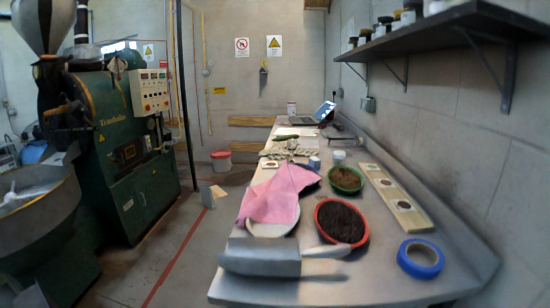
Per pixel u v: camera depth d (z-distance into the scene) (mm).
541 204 197
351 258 433
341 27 1708
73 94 1077
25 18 703
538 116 208
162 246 1613
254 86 2930
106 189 1333
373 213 587
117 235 1499
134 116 1557
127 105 1515
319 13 2486
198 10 2643
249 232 541
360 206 628
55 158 1164
